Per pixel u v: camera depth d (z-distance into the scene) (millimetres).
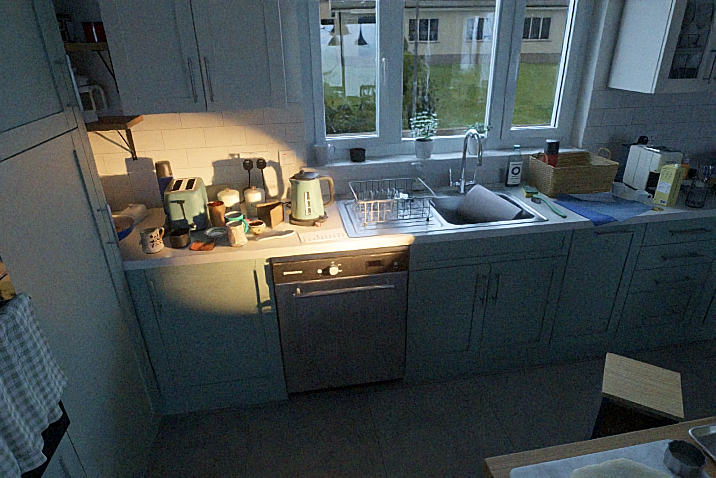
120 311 1653
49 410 985
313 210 1975
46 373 970
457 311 2119
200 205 1919
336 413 2143
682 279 2273
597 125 2467
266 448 1965
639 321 2361
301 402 2213
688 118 2545
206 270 1800
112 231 1627
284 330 1969
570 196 2258
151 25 1622
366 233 1898
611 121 2471
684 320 2408
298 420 2108
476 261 2004
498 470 855
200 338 1943
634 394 1166
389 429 2049
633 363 1276
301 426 2075
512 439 1981
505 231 1938
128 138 2081
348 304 1967
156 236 1747
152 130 2089
